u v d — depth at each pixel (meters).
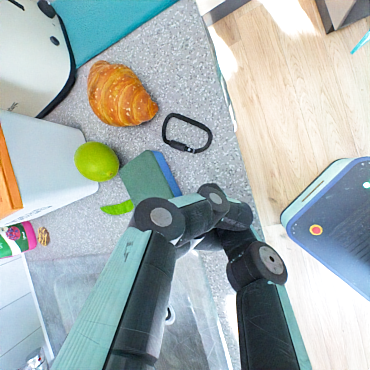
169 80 0.227
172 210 0.073
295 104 0.918
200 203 0.086
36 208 0.243
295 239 0.758
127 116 0.220
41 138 0.229
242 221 0.103
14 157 0.194
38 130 0.228
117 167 0.251
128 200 0.272
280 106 0.946
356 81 0.808
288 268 1.017
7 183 0.179
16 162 0.195
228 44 1.015
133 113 0.219
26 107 0.295
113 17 0.248
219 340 0.234
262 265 0.090
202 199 0.090
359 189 0.651
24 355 0.385
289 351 0.063
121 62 0.254
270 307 0.075
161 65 0.229
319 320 0.979
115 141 0.274
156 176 0.213
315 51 0.857
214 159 0.215
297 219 0.746
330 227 0.701
